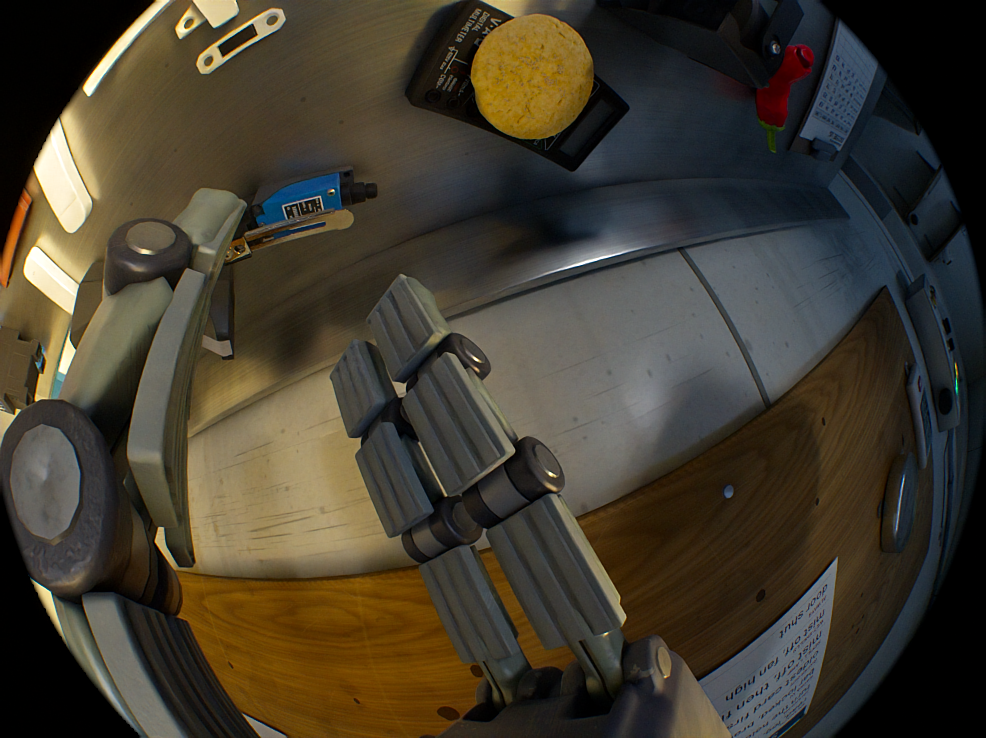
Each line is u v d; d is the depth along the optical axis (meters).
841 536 0.092
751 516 0.126
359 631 0.132
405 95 0.108
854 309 0.161
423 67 0.086
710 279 0.195
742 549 0.120
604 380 0.181
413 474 0.071
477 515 0.061
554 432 0.175
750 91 0.097
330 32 0.055
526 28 0.066
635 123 0.153
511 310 0.204
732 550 0.122
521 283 0.191
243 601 0.139
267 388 0.191
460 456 0.060
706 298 0.190
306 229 0.143
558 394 0.182
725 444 0.145
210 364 0.210
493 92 0.096
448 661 0.123
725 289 0.190
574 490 0.163
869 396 0.120
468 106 0.112
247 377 0.196
